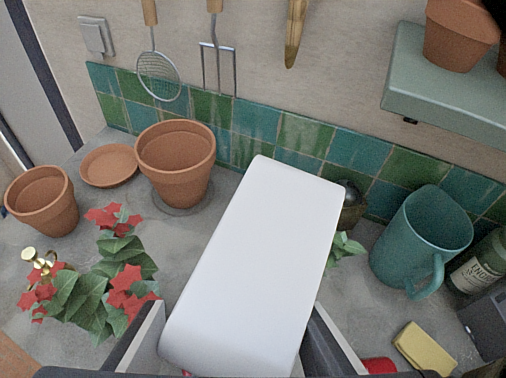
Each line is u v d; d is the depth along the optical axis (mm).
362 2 349
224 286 113
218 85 529
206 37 499
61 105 918
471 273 452
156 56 581
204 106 607
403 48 283
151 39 502
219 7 408
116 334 296
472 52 230
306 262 119
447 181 459
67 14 602
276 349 102
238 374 100
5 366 1217
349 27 380
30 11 645
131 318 275
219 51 507
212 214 637
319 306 116
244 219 128
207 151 612
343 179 517
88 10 569
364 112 461
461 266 475
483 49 224
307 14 395
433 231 495
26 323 499
